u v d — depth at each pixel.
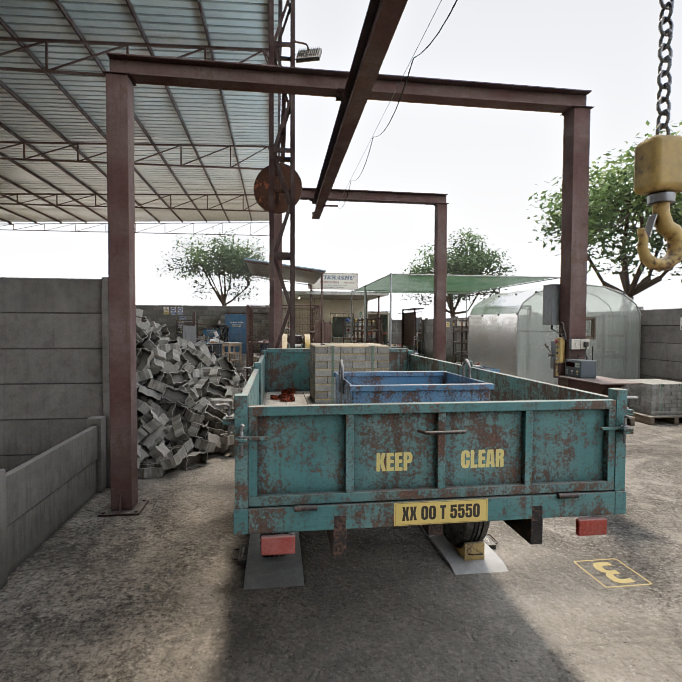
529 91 4.145
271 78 3.844
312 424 1.705
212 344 17.546
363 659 2.101
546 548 3.161
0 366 4.173
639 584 2.722
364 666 2.058
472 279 11.182
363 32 3.068
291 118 4.733
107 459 4.284
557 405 1.802
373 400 1.946
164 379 5.655
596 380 3.825
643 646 2.195
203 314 26.620
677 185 0.725
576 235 4.170
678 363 7.935
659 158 0.719
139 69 3.706
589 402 1.820
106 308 4.238
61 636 2.246
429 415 1.763
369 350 3.811
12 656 2.110
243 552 3.020
